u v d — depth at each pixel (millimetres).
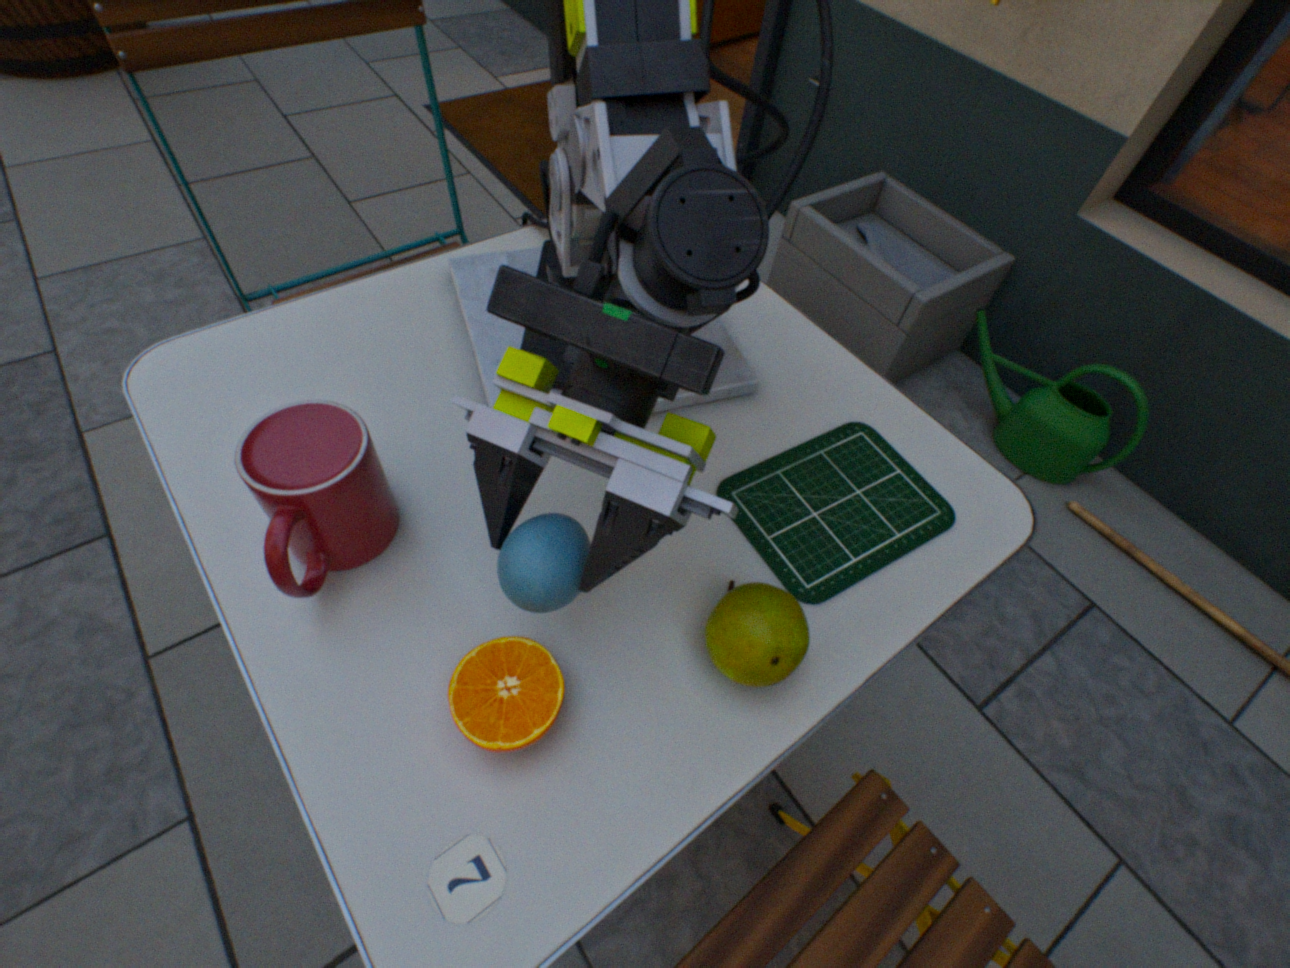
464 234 1210
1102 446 1481
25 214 1828
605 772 411
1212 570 1478
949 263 1744
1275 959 1034
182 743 1071
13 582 1204
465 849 379
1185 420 1463
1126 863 1097
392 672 436
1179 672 1318
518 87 2544
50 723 1070
